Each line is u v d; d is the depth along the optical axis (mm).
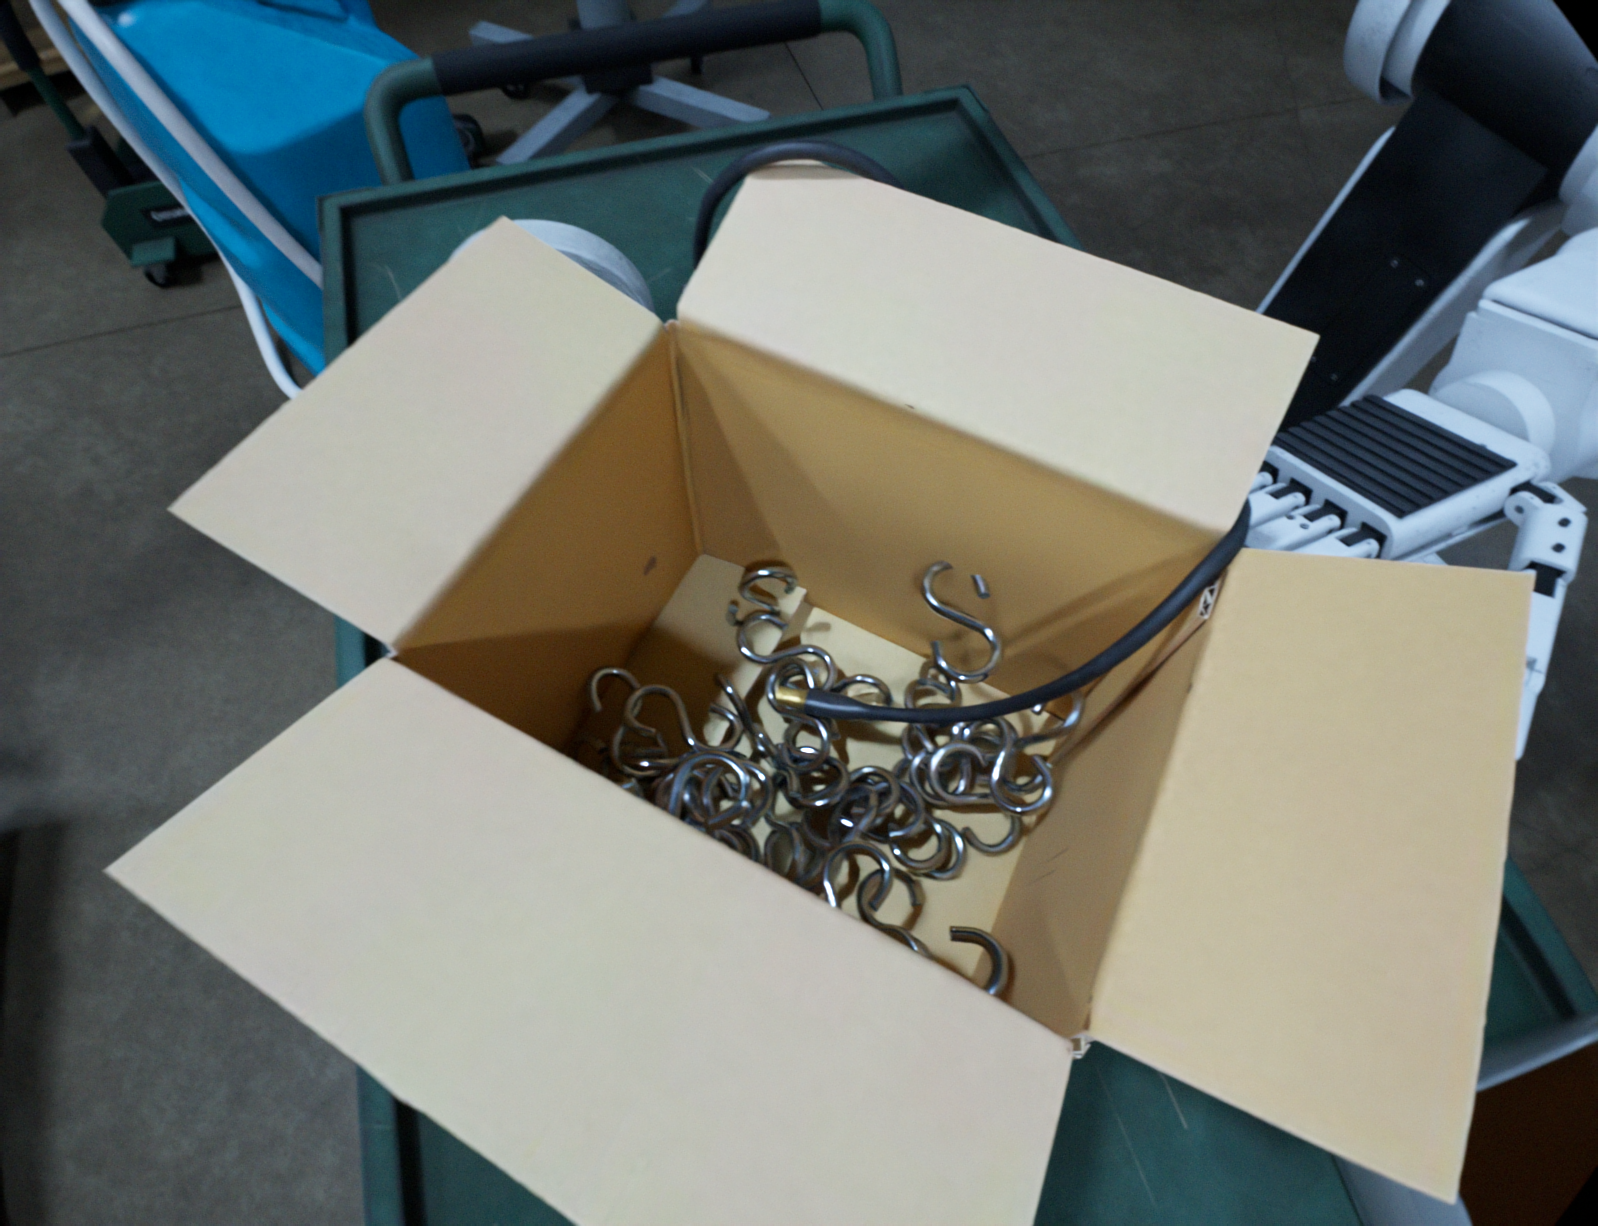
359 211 547
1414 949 158
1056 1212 291
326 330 484
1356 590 211
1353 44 502
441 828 182
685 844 188
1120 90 2114
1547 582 300
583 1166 145
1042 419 247
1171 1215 290
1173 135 2022
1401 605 203
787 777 342
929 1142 156
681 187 568
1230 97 2104
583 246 381
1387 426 355
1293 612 214
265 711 1280
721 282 274
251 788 180
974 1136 157
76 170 1941
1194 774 199
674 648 388
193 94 1059
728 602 398
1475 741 177
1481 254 506
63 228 1837
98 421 1562
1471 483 321
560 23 2255
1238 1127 303
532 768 195
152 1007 1076
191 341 1665
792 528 354
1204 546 243
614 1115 151
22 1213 953
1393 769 181
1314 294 604
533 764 196
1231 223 1861
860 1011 169
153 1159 993
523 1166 144
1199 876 184
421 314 248
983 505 278
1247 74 2157
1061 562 282
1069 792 307
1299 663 205
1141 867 190
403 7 2296
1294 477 362
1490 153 475
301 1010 153
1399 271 547
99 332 1677
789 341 265
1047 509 264
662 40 594
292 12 1181
